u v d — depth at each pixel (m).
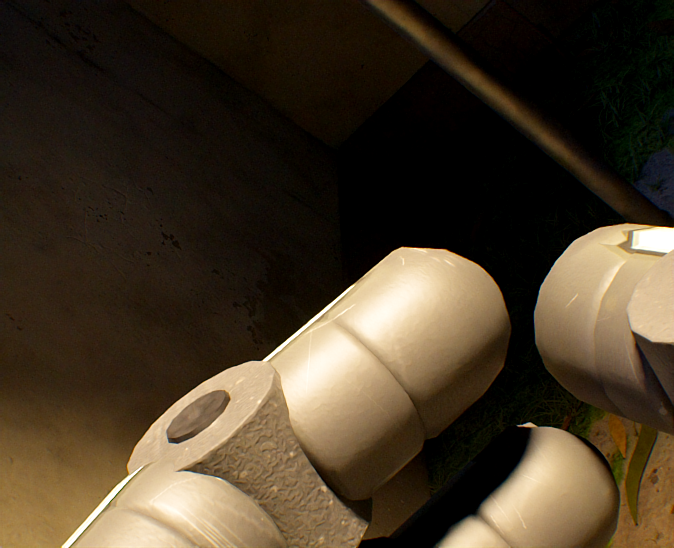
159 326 1.500
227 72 2.132
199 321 1.571
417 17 1.257
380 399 0.092
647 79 1.788
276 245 1.853
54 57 1.734
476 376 0.097
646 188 1.656
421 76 2.141
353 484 0.093
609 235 0.104
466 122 2.215
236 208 1.837
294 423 0.091
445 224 2.091
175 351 1.491
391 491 1.626
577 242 0.106
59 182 1.542
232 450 0.087
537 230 1.815
